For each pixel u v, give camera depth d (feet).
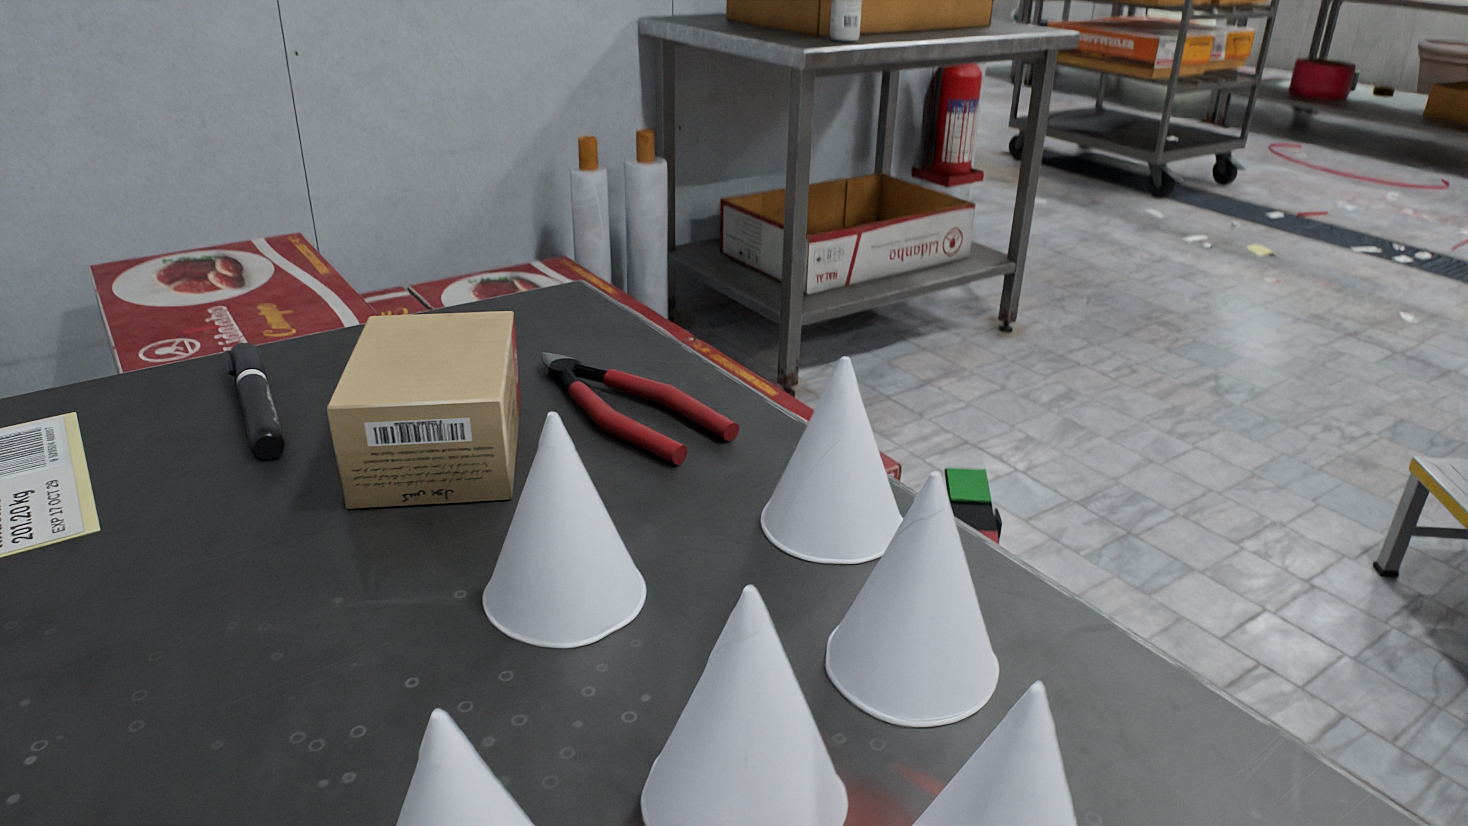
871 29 7.841
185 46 6.769
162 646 1.374
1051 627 1.456
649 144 8.171
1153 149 14.119
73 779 1.161
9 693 1.282
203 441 1.888
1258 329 9.975
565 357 2.189
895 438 7.784
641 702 1.305
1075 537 6.620
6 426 1.922
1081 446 7.732
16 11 6.152
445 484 1.693
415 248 8.283
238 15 6.879
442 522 1.665
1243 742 1.258
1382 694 5.320
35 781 1.156
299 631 1.411
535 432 1.948
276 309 5.589
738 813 1.050
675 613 1.469
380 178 7.892
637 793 1.172
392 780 1.178
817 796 1.093
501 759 1.212
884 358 9.127
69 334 7.049
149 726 1.241
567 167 8.781
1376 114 17.146
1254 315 10.319
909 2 7.949
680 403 1.994
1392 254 12.346
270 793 1.155
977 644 1.301
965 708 1.291
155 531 1.620
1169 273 11.435
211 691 1.300
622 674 1.351
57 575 1.509
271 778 1.175
